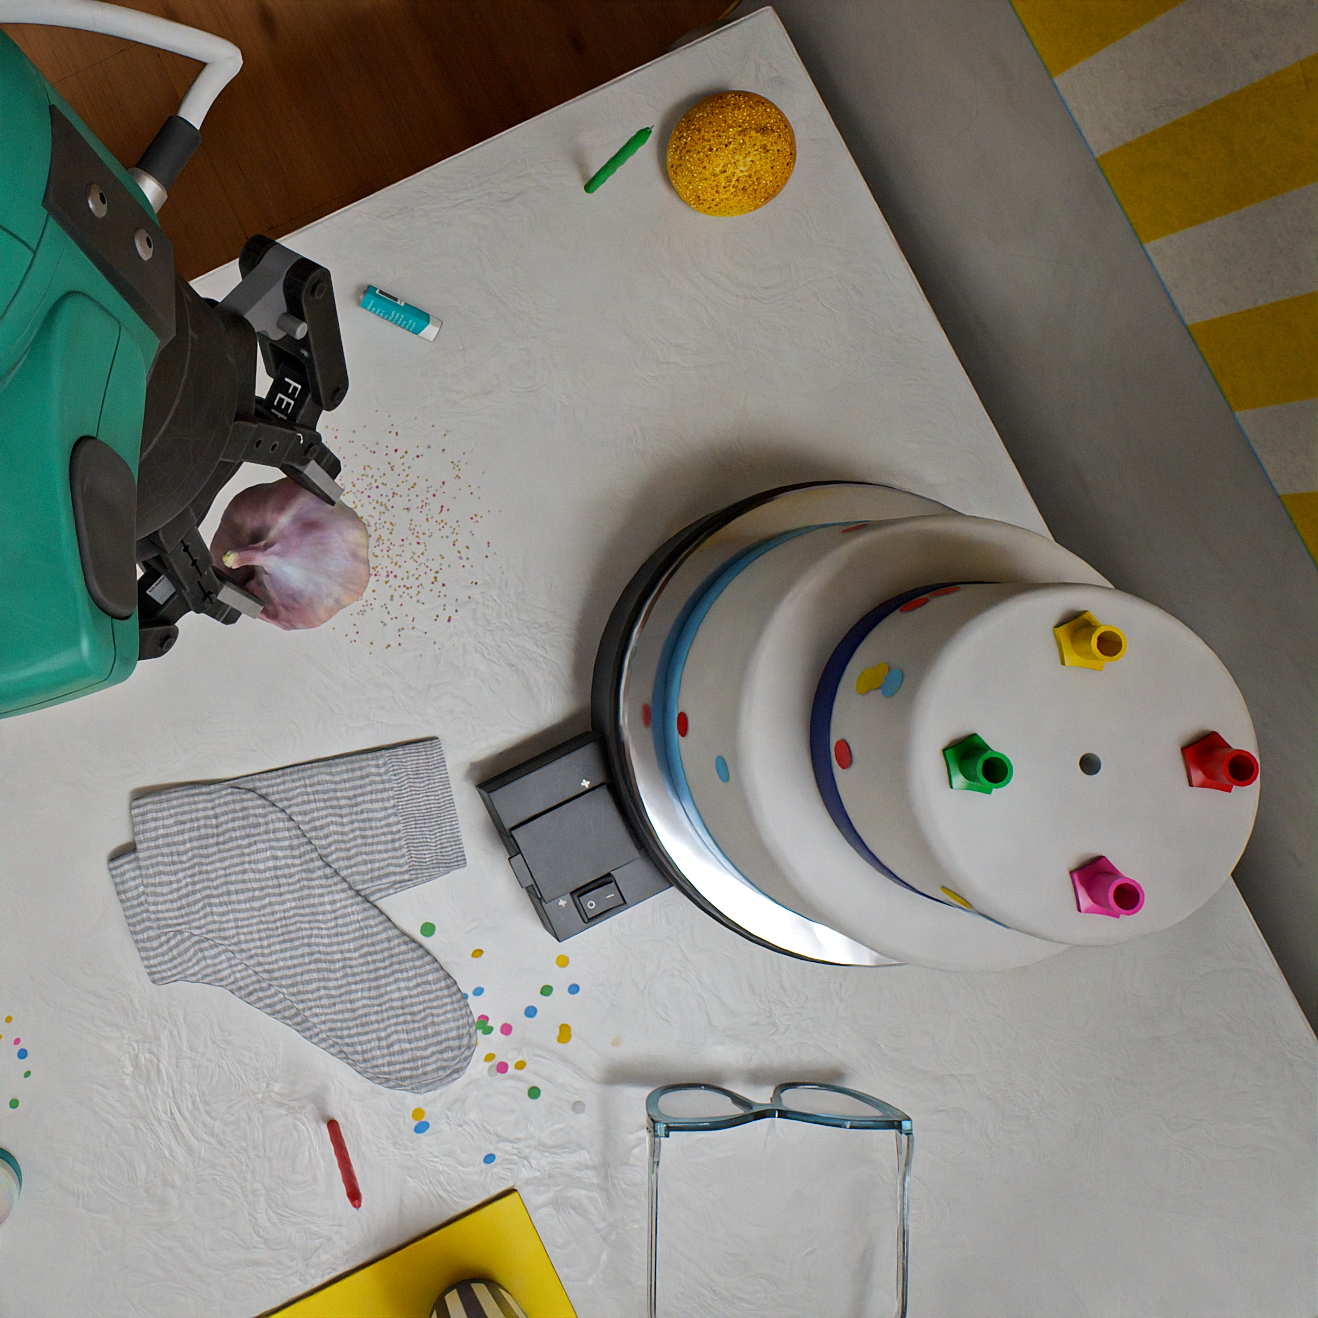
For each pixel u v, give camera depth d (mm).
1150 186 581
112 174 223
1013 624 483
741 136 690
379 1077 681
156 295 231
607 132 728
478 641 704
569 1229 679
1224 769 465
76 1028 688
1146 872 476
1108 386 658
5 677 208
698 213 724
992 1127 682
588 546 708
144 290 226
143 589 372
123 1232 679
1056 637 483
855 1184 680
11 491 207
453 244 722
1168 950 690
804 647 557
